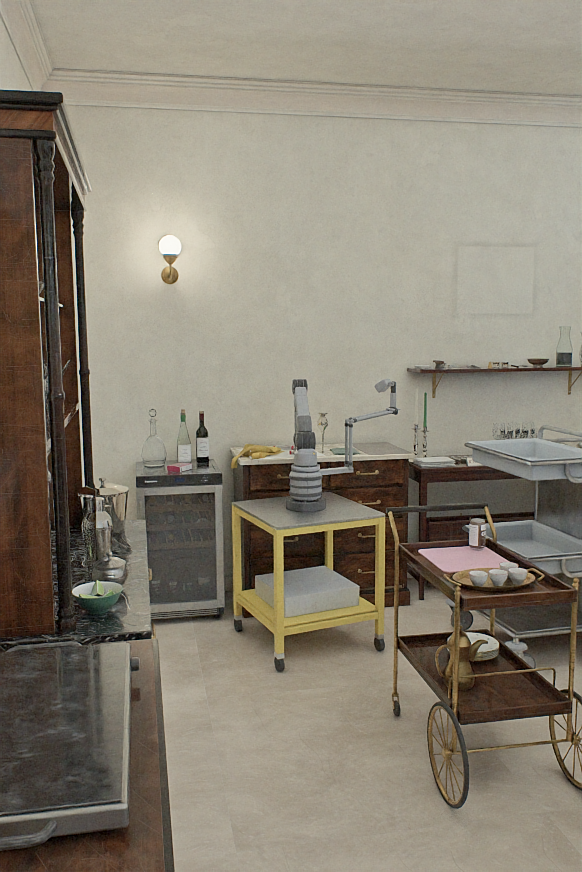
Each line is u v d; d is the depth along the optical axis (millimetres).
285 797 2719
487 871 2343
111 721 1215
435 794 2731
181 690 3530
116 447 4629
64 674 1382
